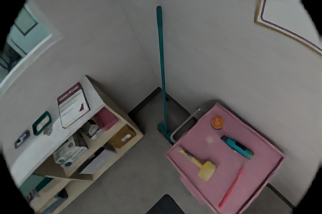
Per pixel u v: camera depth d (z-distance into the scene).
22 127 1.033
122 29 1.147
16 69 0.831
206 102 1.042
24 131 1.057
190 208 1.275
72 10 0.845
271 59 0.410
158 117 1.808
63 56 0.974
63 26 0.866
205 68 0.745
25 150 0.958
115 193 1.500
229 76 0.636
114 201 1.462
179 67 0.988
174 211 1.286
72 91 1.071
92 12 0.931
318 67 0.300
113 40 1.154
